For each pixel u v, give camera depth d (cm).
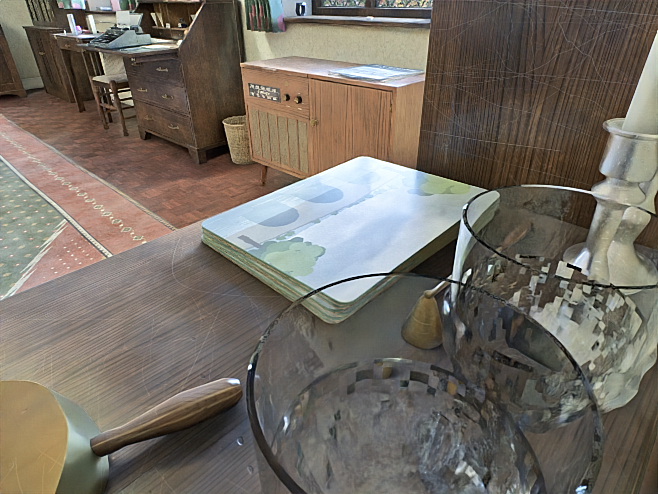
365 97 179.1
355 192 51.8
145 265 43.7
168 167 294.4
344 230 43.6
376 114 178.5
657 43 23.1
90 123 399.4
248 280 41.2
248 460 25.3
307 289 35.8
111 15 416.3
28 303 38.4
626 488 23.6
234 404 27.6
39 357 32.6
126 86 345.9
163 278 41.6
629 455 25.2
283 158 234.7
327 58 246.5
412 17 226.5
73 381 30.6
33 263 189.2
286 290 38.1
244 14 281.6
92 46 281.0
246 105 239.4
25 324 36.0
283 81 210.5
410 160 193.1
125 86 345.2
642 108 24.4
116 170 290.5
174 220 225.0
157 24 320.7
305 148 218.7
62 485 20.9
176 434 26.8
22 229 217.1
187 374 31.1
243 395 29.4
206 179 274.4
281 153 234.3
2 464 22.1
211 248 46.5
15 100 494.6
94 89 362.1
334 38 237.5
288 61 232.0
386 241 41.6
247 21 265.2
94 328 35.5
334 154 205.2
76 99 429.7
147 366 31.8
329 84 190.3
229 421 27.6
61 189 261.7
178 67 269.7
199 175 280.6
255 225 44.7
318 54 250.2
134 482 24.2
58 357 32.6
